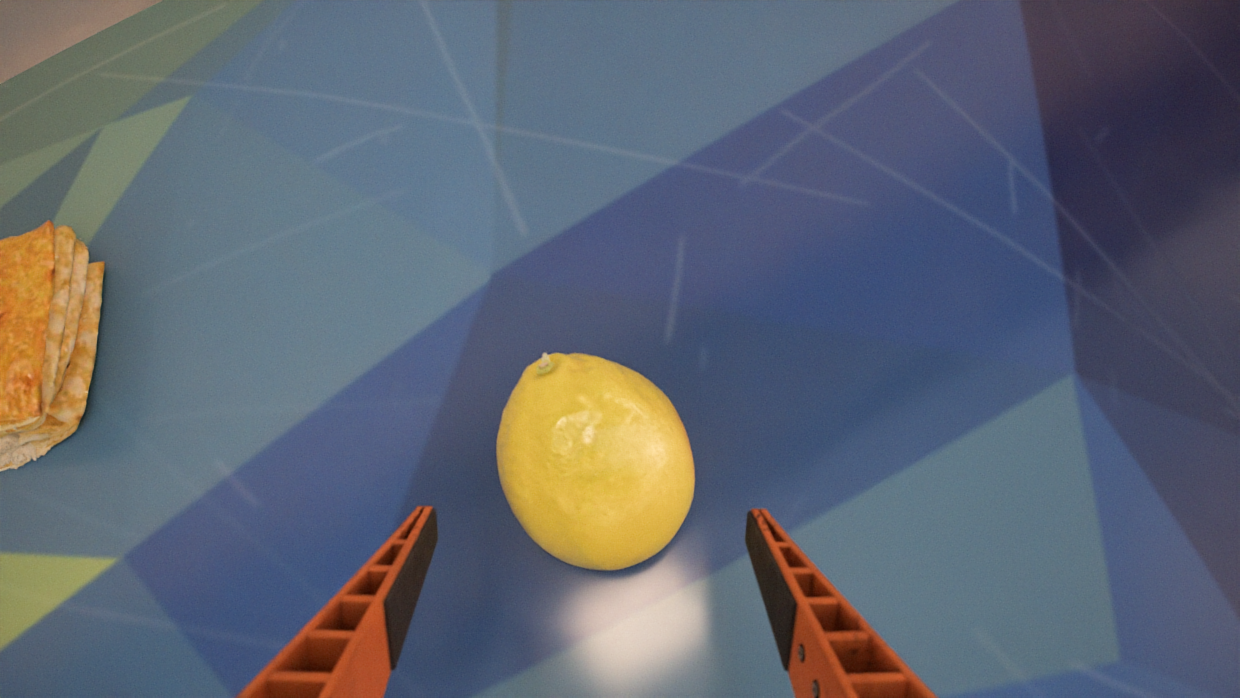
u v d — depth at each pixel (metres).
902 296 0.289
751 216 0.304
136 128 0.335
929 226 0.300
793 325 0.286
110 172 0.326
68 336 0.276
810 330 0.285
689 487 0.222
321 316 0.295
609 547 0.210
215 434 0.279
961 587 0.249
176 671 0.247
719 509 0.262
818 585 0.153
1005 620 0.244
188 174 0.324
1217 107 0.319
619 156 0.317
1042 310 0.285
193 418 0.281
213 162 0.325
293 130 0.330
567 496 0.201
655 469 0.206
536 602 0.253
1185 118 0.317
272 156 0.325
